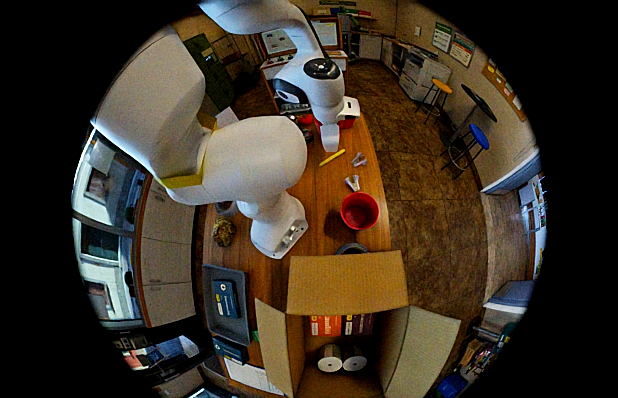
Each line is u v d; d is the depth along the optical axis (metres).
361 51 1.953
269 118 0.138
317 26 0.646
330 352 0.319
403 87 1.691
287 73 0.218
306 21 0.103
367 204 0.427
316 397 0.170
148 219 0.825
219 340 0.369
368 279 0.263
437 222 1.197
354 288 0.257
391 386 0.131
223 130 0.137
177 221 1.229
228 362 0.365
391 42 1.237
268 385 0.317
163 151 0.077
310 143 0.574
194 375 0.722
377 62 2.193
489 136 0.673
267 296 0.446
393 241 1.237
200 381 0.717
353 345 0.346
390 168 1.418
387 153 1.467
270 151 0.134
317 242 0.473
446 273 1.038
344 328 0.361
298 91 0.244
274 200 0.254
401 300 0.222
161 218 0.999
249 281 0.467
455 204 1.196
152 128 0.051
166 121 0.058
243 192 0.164
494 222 0.972
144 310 0.496
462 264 1.008
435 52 0.708
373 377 0.224
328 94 0.230
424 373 0.084
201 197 0.167
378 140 1.525
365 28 1.376
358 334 0.347
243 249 0.500
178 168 0.118
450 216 1.179
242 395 0.797
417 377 0.091
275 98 1.511
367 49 1.849
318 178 0.528
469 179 1.218
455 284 0.970
